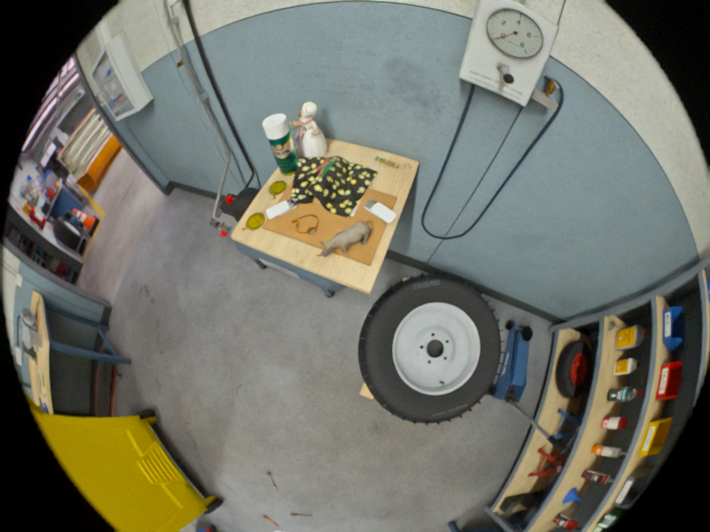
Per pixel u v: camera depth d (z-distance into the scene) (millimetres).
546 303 1033
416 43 306
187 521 314
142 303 1194
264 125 436
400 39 308
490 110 386
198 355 1098
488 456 885
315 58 404
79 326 732
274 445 933
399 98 462
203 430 916
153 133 866
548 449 748
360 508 780
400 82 418
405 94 445
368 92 473
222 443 900
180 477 589
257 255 1032
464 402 806
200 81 498
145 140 961
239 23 286
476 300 975
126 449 410
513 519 566
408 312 975
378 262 511
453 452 919
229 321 1188
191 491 578
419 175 690
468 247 933
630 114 127
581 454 418
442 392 845
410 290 993
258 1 222
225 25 287
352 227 476
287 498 788
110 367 863
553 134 340
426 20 243
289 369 1105
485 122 423
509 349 1075
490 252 891
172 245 1376
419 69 367
